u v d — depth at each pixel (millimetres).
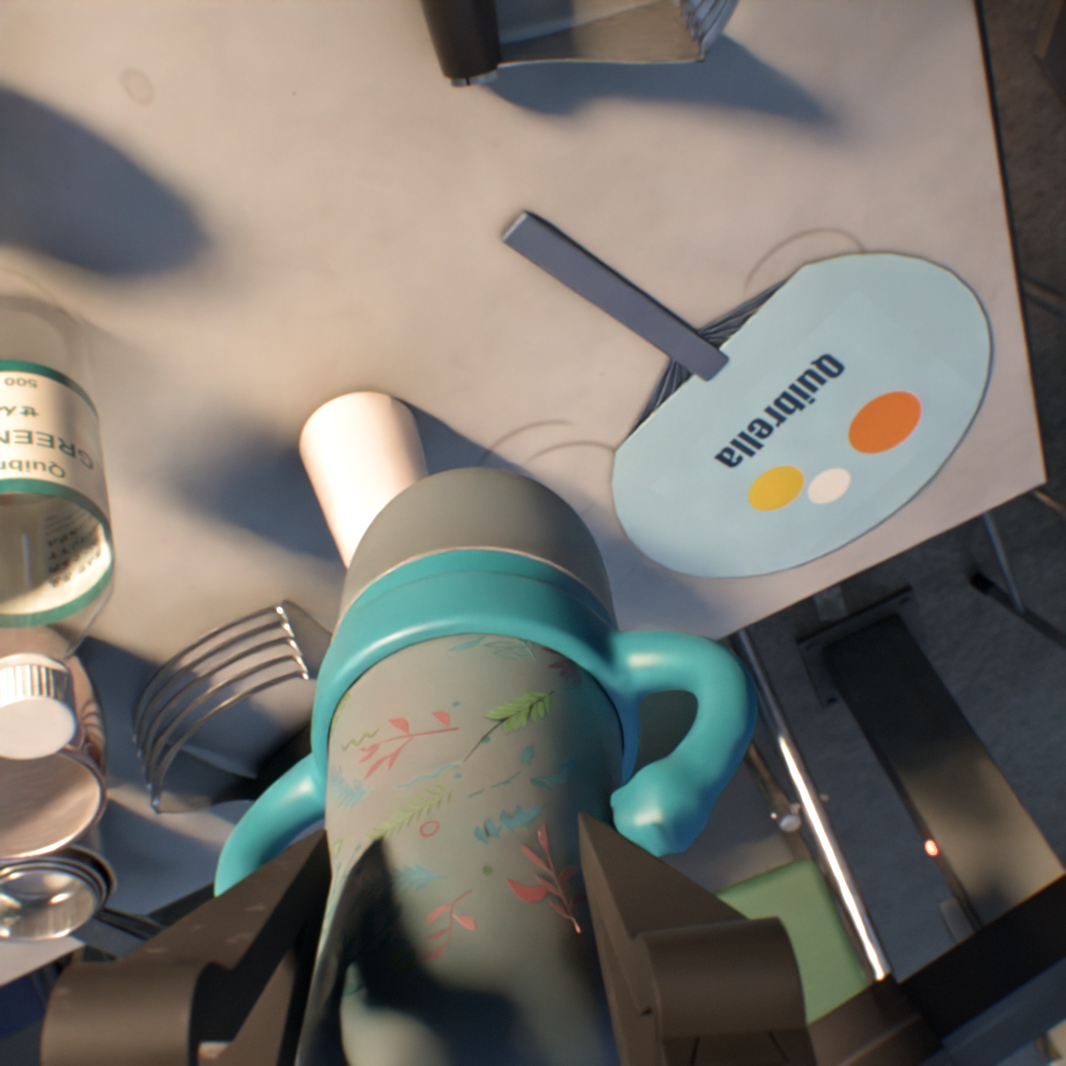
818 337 750
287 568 756
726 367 746
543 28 597
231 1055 231
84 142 573
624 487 782
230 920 227
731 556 846
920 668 2028
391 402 690
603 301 692
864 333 757
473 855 262
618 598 846
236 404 678
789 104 655
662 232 682
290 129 594
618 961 240
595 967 251
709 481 798
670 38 578
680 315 718
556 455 757
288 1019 237
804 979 1263
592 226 668
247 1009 215
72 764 740
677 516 810
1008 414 836
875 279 735
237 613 767
